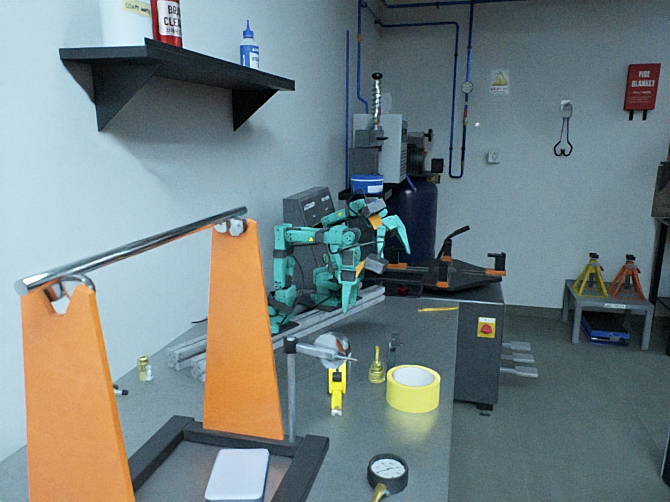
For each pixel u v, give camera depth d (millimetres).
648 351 3373
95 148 989
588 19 3487
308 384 1063
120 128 1056
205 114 1390
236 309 798
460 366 2623
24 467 804
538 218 3838
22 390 857
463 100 3786
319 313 1355
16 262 830
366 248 2687
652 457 2283
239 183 1622
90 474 472
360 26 3018
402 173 3211
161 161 1203
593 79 3556
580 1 3476
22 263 841
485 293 2648
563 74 3593
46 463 482
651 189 3616
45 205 880
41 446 479
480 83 3734
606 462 2245
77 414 460
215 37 1420
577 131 3649
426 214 3577
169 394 1022
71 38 916
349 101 3023
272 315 1222
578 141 3661
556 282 3906
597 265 3810
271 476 781
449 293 2646
